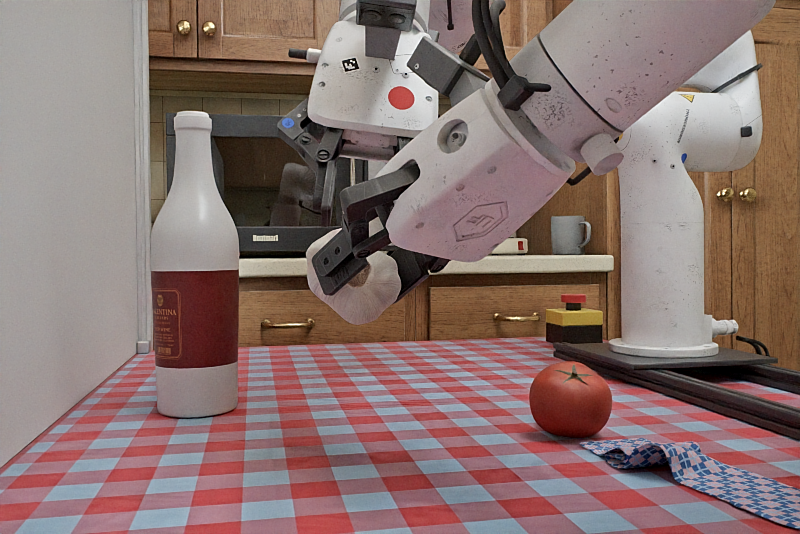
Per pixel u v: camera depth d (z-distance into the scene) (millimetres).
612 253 1644
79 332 739
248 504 428
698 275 839
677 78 379
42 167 617
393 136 557
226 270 665
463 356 1028
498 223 461
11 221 536
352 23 573
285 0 1766
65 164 692
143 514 414
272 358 1027
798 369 1722
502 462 509
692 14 352
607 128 395
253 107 2066
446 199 415
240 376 878
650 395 738
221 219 667
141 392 782
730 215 1678
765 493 432
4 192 521
